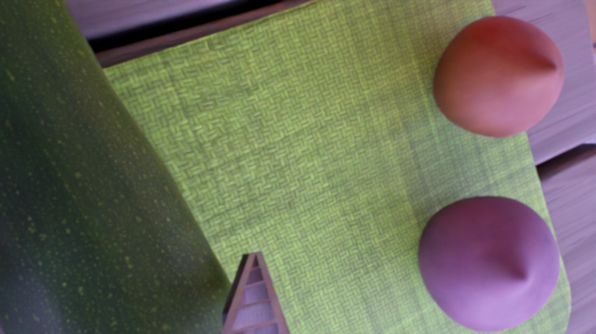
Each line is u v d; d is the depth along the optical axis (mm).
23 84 107
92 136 111
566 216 222
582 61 218
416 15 186
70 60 114
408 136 189
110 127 115
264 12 167
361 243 184
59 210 106
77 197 106
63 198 106
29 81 107
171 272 112
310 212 176
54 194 106
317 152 175
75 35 118
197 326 112
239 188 166
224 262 166
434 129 193
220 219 164
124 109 122
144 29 164
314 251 178
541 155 214
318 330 180
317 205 177
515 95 161
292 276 175
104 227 107
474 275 168
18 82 106
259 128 167
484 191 203
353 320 185
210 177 162
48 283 105
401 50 185
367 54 180
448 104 173
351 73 178
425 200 193
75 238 106
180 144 158
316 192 176
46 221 105
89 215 107
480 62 162
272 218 171
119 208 110
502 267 162
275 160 170
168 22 165
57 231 105
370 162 183
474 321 175
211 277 121
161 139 156
